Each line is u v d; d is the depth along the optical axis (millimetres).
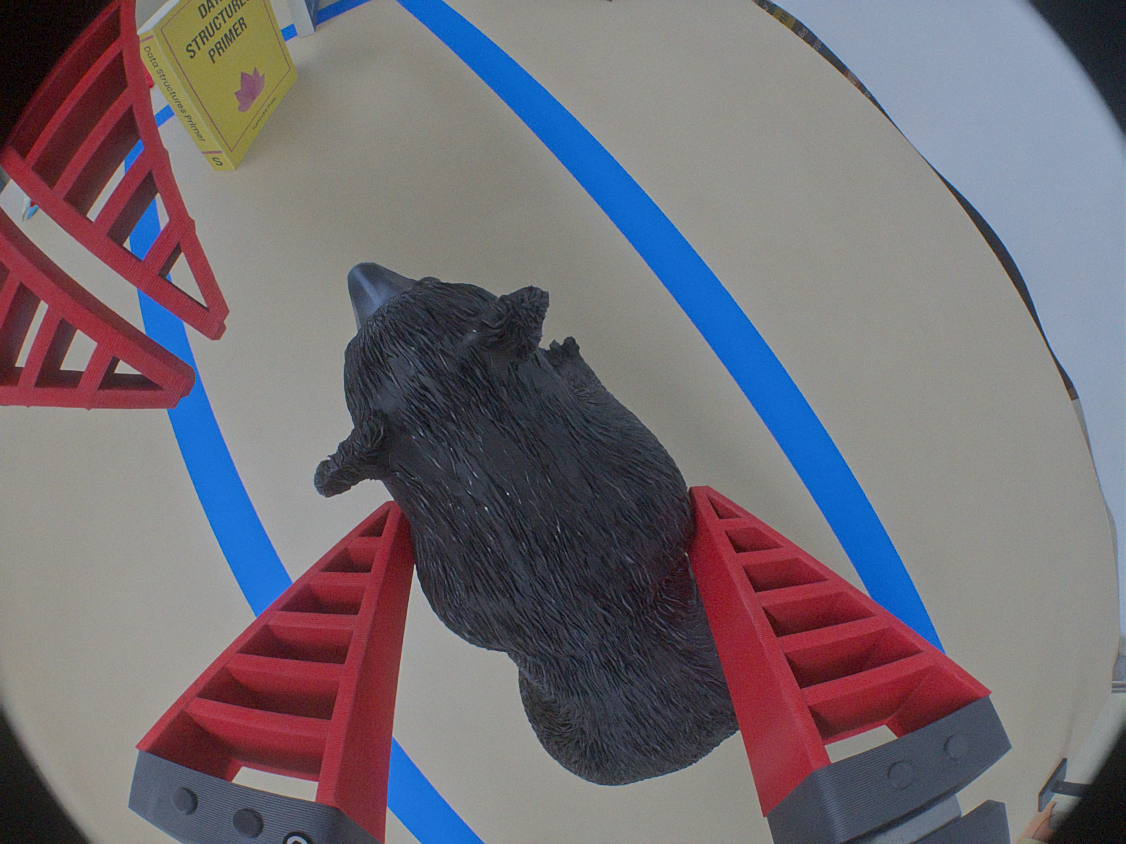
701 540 102
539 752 265
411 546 107
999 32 193
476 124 346
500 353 82
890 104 385
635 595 89
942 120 336
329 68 355
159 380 53
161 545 269
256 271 311
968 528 312
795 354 326
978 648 294
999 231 374
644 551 89
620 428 98
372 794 60
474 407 80
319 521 283
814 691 62
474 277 320
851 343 332
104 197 317
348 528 284
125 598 257
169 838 211
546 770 263
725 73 381
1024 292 531
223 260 311
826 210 355
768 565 88
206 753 57
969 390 336
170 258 52
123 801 211
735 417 314
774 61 394
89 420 278
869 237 354
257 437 289
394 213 326
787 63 396
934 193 378
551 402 89
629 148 351
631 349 317
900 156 383
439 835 247
